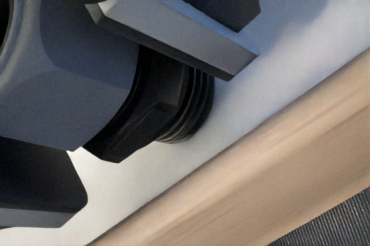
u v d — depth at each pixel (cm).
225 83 12.2
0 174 10.5
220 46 9.5
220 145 12.0
